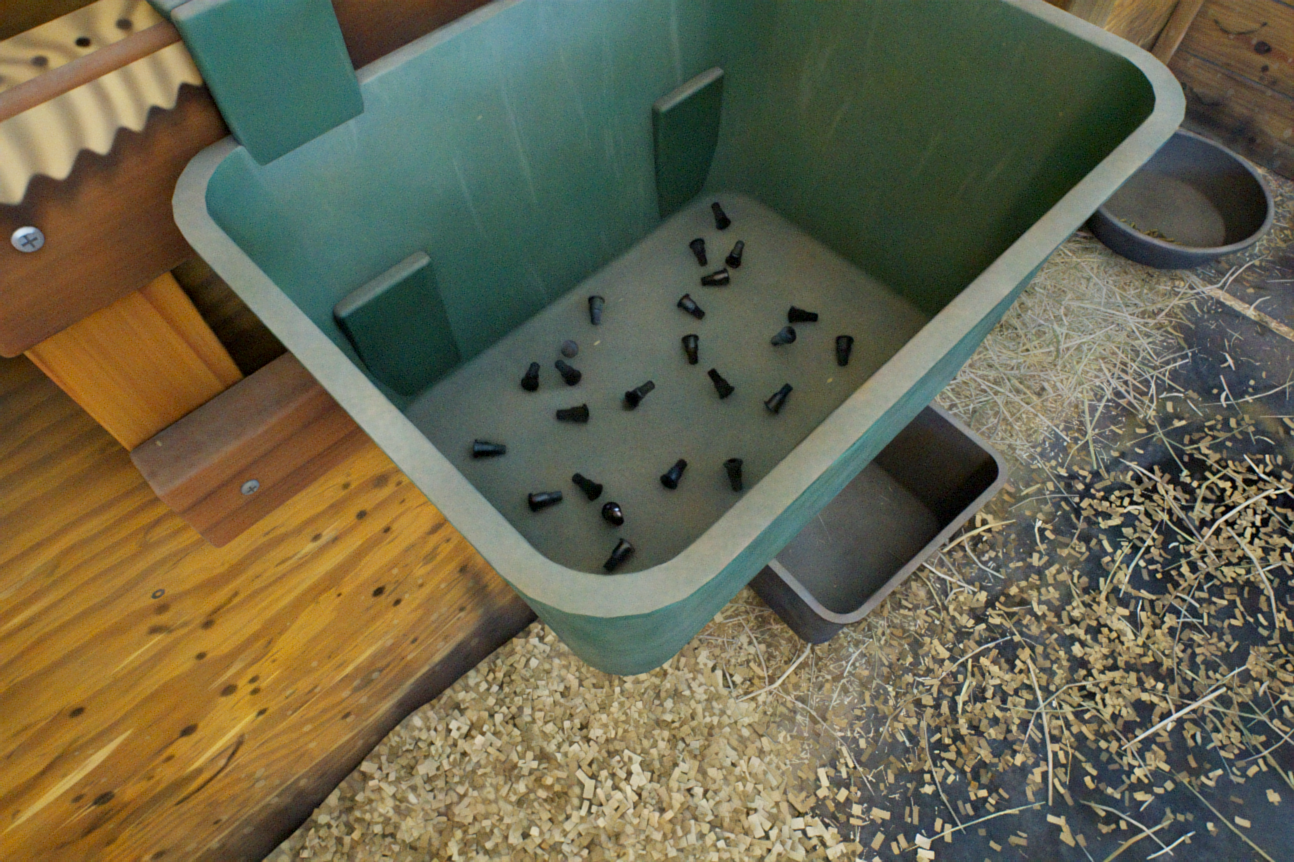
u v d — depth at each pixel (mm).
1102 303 1487
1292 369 1410
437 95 370
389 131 363
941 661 1146
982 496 1071
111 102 286
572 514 441
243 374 454
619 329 508
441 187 401
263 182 334
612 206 501
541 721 1050
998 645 1157
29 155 278
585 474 454
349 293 398
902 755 1080
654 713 1069
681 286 526
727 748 1071
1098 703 1112
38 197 288
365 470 653
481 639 1045
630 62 443
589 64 423
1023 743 1087
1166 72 346
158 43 286
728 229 553
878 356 497
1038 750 1082
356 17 331
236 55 296
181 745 707
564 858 976
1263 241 1573
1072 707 1111
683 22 455
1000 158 418
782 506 238
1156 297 1497
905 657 1146
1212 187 1610
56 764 604
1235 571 1214
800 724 1102
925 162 451
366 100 346
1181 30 1611
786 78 487
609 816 981
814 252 542
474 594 949
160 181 315
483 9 369
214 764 766
